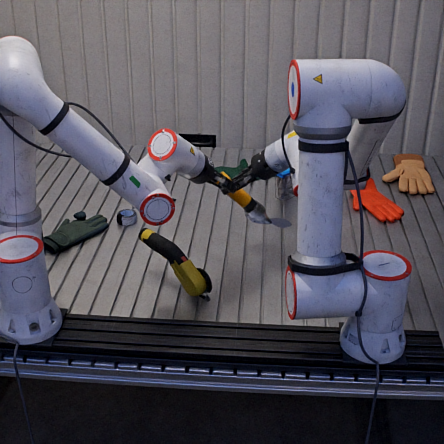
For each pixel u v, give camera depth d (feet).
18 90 4.022
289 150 5.404
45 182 7.547
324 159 4.098
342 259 4.341
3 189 4.755
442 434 7.712
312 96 3.935
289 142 5.422
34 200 4.923
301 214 4.290
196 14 8.205
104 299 5.526
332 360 4.660
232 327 5.011
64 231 6.353
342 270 4.320
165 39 8.377
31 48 4.459
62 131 4.210
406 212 6.921
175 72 8.613
